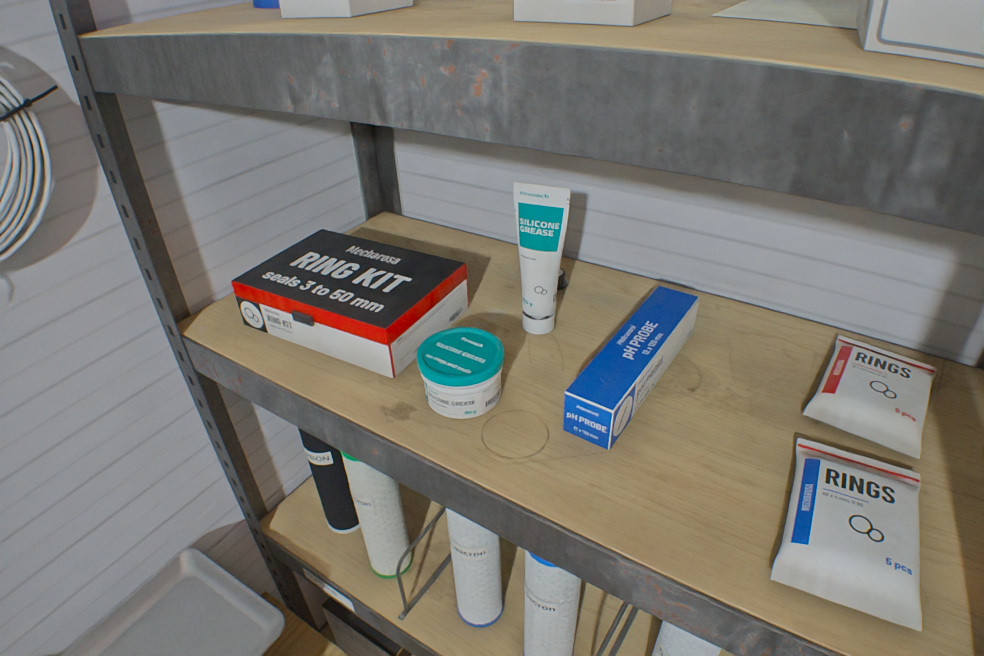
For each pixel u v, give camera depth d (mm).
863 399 499
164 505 757
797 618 361
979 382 539
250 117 703
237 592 722
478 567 674
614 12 290
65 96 520
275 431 896
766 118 219
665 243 708
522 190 571
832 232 591
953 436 483
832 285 618
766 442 493
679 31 275
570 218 766
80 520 655
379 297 601
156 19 544
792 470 465
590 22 299
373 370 595
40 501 607
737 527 424
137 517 724
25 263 534
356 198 899
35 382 573
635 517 437
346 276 641
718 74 221
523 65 265
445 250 818
